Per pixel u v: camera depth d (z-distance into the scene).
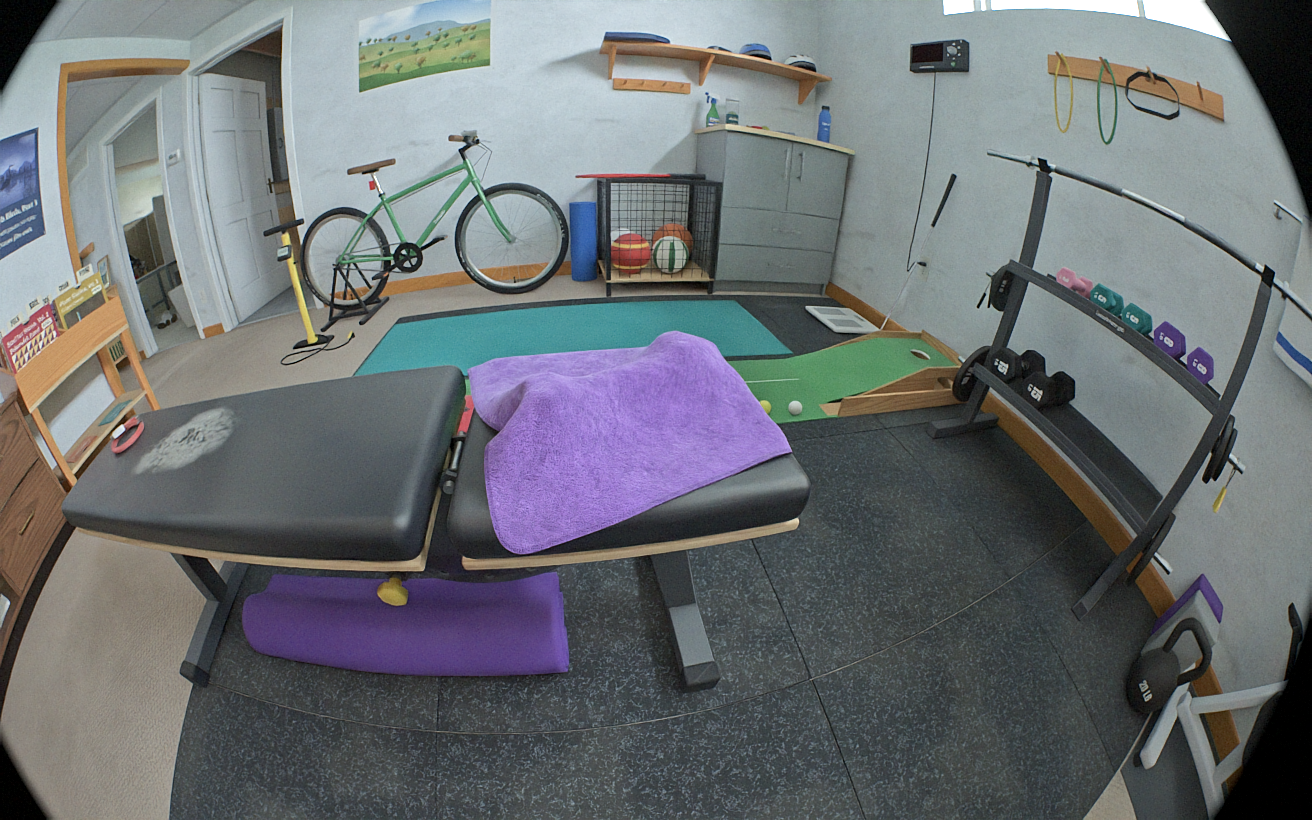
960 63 0.807
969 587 0.633
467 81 1.579
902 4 0.918
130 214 2.180
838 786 0.378
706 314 1.801
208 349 1.738
